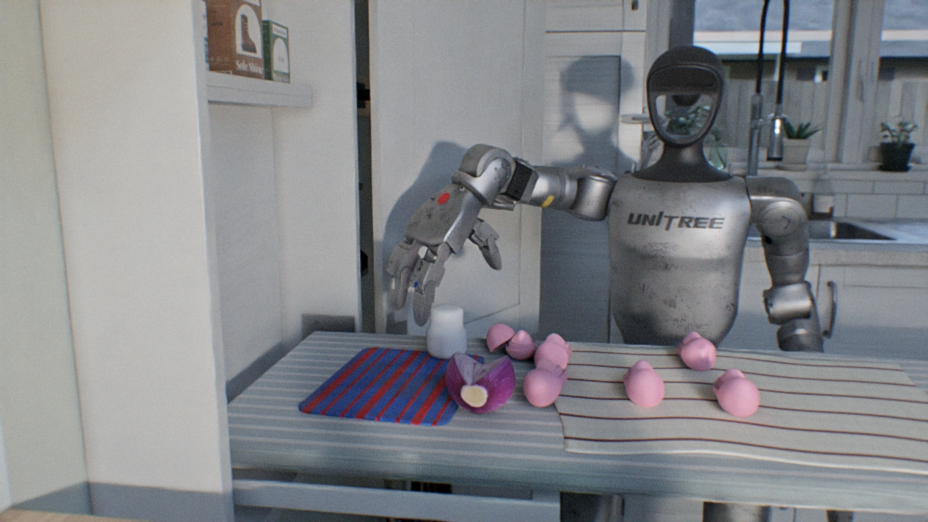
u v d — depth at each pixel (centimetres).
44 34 53.7
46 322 55.4
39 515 50.1
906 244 172.8
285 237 98.7
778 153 196.2
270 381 78.1
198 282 55.7
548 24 168.8
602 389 75.9
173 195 54.7
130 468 59.7
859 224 206.7
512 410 70.4
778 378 79.2
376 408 70.1
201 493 59.2
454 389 66.9
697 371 81.5
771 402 72.3
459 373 66.6
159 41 52.6
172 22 52.2
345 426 66.5
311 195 97.1
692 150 103.8
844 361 84.9
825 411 70.0
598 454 61.0
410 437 64.2
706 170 103.2
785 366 83.2
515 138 122.2
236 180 85.7
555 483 59.0
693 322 103.4
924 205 220.2
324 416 68.8
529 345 84.5
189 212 54.7
